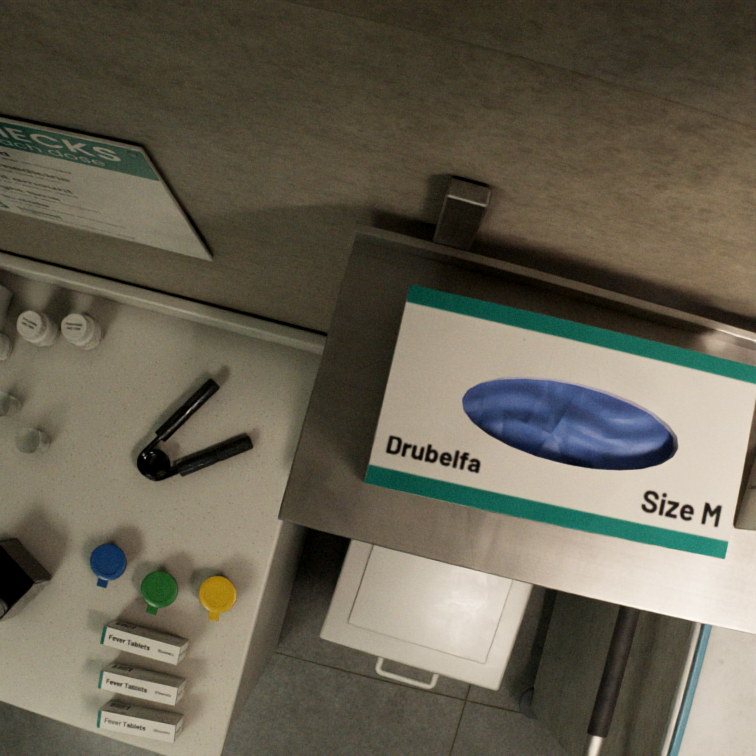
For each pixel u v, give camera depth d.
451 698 2.059
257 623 1.287
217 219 0.733
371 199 0.580
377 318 0.607
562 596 1.908
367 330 0.606
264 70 0.421
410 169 0.507
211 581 1.165
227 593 1.164
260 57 0.408
